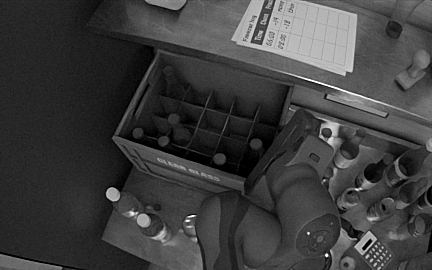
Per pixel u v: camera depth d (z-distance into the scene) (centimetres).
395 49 58.5
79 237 93.7
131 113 91.5
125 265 137.9
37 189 69.6
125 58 92.6
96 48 77.7
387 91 54.6
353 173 105.4
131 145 85.7
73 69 71.6
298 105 109.2
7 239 61.4
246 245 47.5
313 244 44.3
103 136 93.6
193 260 96.9
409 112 52.6
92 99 82.9
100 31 66.2
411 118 53.6
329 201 46.5
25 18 52.3
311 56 58.2
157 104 107.5
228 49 60.2
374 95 54.4
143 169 107.1
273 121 111.6
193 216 86.9
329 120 104.4
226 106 113.7
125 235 101.2
